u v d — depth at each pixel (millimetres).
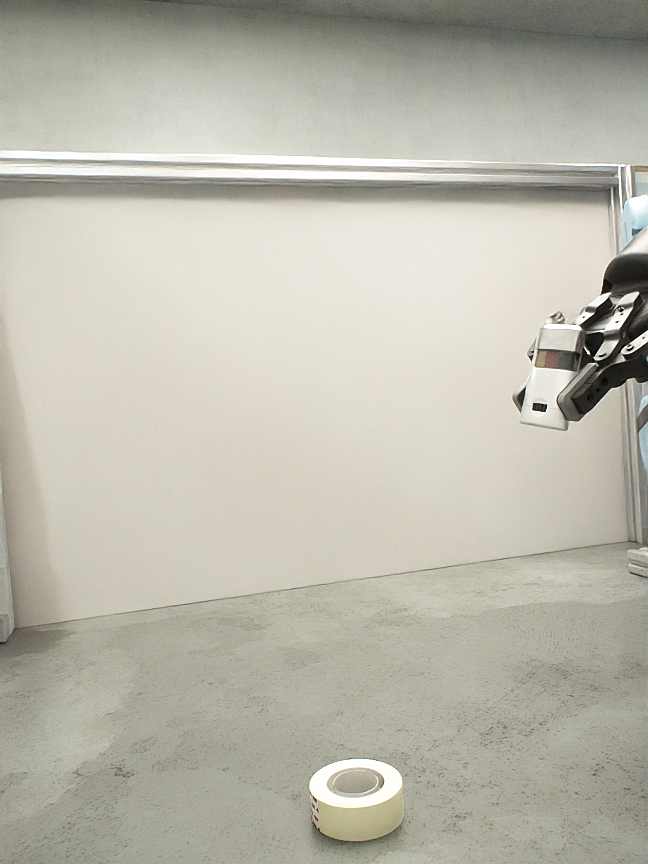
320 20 2832
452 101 2989
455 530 1043
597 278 1104
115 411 912
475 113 3018
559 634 711
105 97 2615
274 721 558
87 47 2597
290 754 502
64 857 401
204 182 929
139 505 921
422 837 394
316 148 2832
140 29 2646
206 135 2715
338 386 992
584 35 3151
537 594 860
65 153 865
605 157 3193
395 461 1016
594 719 521
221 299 947
